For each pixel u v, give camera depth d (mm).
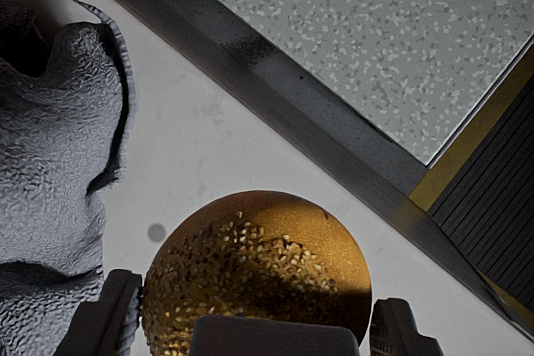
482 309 357
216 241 213
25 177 326
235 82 529
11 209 321
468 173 1300
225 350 125
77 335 187
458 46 435
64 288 342
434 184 1311
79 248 353
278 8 453
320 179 370
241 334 131
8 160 324
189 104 380
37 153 337
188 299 210
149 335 222
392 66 441
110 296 209
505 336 355
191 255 214
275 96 959
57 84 335
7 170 321
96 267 362
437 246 517
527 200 1286
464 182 1302
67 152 346
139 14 434
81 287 347
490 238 1298
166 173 383
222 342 127
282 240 212
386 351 207
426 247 416
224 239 212
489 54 432
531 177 1282
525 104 1282
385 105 442
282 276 208
